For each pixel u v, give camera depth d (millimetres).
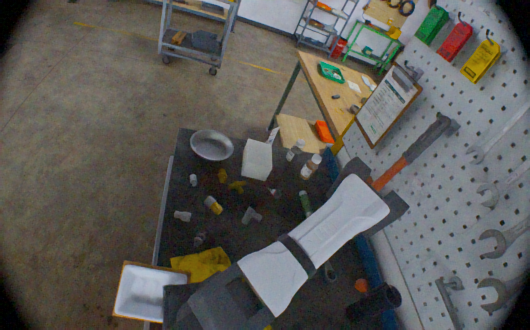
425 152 650
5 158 1430
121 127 1982
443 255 556
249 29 4678
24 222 1252
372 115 816
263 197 824
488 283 405
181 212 664
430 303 561
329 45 5407
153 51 2947
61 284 1144
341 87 1860
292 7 4740
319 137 2473
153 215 1592
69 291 1139
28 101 1800
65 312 1071
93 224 1411
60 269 1187
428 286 577
